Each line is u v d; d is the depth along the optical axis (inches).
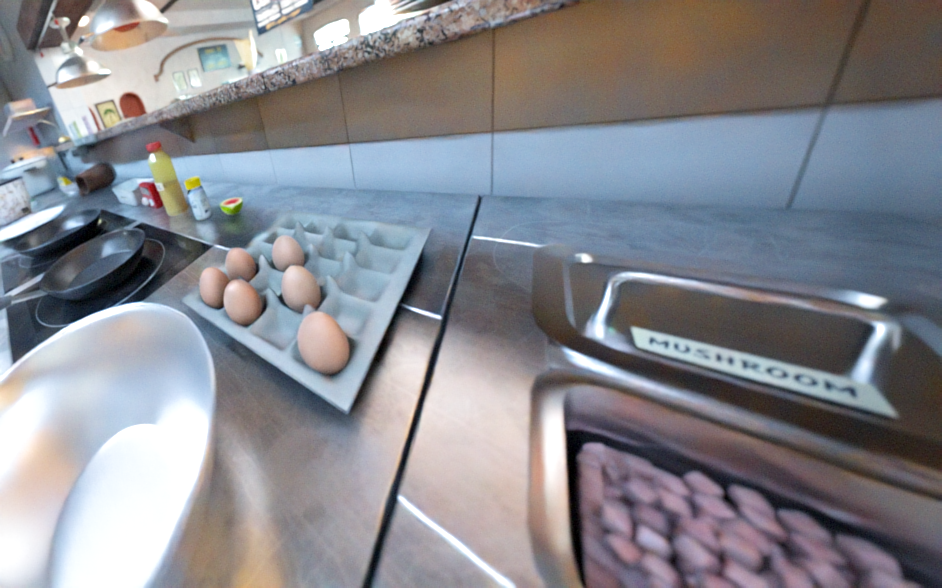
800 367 6.56
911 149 8.49
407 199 18.32
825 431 5.53
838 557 5.01
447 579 5.35
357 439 7.69
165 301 15.93
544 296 9.63
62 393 9.88
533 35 12.72
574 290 9.78
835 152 9.25
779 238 9.27
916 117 8.28
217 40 413.50
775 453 5.58
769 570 5.11
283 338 11.23
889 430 5.33
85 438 9.44
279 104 24.05
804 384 6.30
